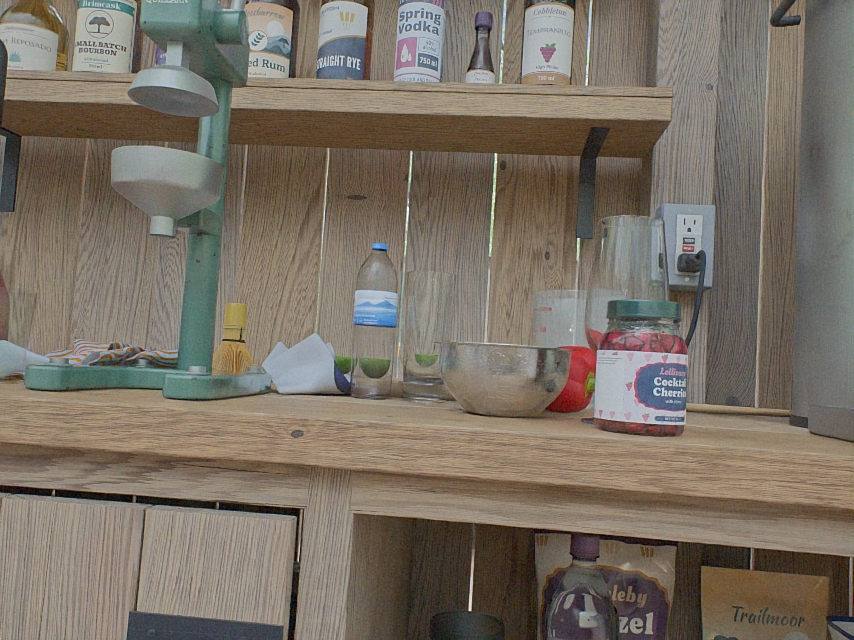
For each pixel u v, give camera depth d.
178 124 1.102
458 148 1.132
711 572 0.964
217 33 0.743
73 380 0.663
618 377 0.569
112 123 1.120
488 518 0.559
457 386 0.669
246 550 0.556
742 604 0.953
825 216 0.805
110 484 0.588
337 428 0.546
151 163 0.674
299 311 1.199
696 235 1.012
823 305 0.798
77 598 0.565
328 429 0.546
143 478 0.586
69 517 0.571
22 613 0.569
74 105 1.047
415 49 1.056
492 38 1.203
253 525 0.557
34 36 1.105
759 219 1.141
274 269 1.208
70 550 0.569
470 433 0.536
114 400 0.586
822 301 0.800
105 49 1.086
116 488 0.588
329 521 0.570
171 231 0.715
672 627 1.025
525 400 0.655
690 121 1.074
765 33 1.162
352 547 0.571
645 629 0.937
